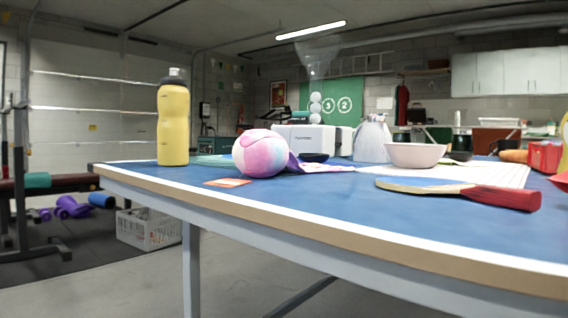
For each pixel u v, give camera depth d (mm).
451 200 408
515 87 4061
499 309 210
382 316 1372
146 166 708
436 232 270
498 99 4482
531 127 4196
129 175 573
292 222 318
